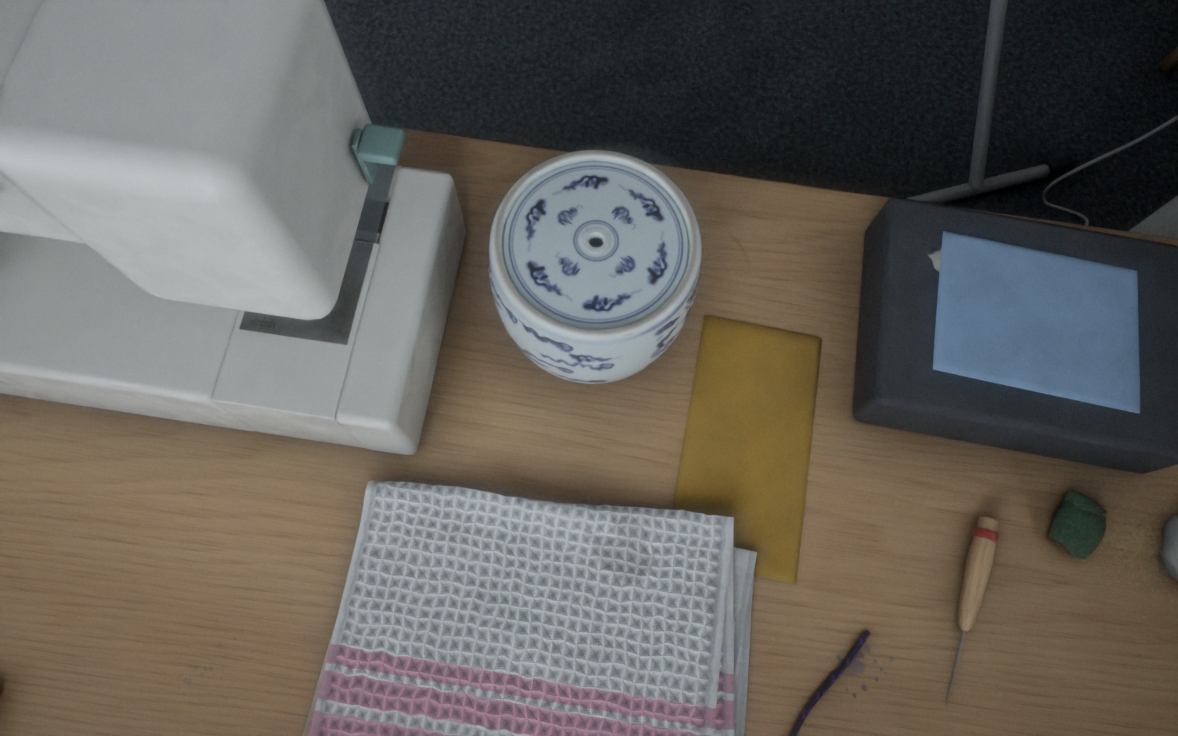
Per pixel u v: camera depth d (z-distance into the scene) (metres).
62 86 0.265
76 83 0.266
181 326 0.446
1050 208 1.435
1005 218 0.516
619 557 0.476
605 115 1.477
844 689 0.465
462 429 0.511
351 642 0.458
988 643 0.475
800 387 0.524
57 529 0.483
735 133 1.471
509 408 0.516
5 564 0.476
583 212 0.463
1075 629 0.479
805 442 0.512
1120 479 0.511
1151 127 1.500
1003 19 1.249
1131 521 0.502
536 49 1.523
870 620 0.478
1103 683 0.470
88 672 0.457
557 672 0.455
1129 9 1.595
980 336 0.486
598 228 0.458
